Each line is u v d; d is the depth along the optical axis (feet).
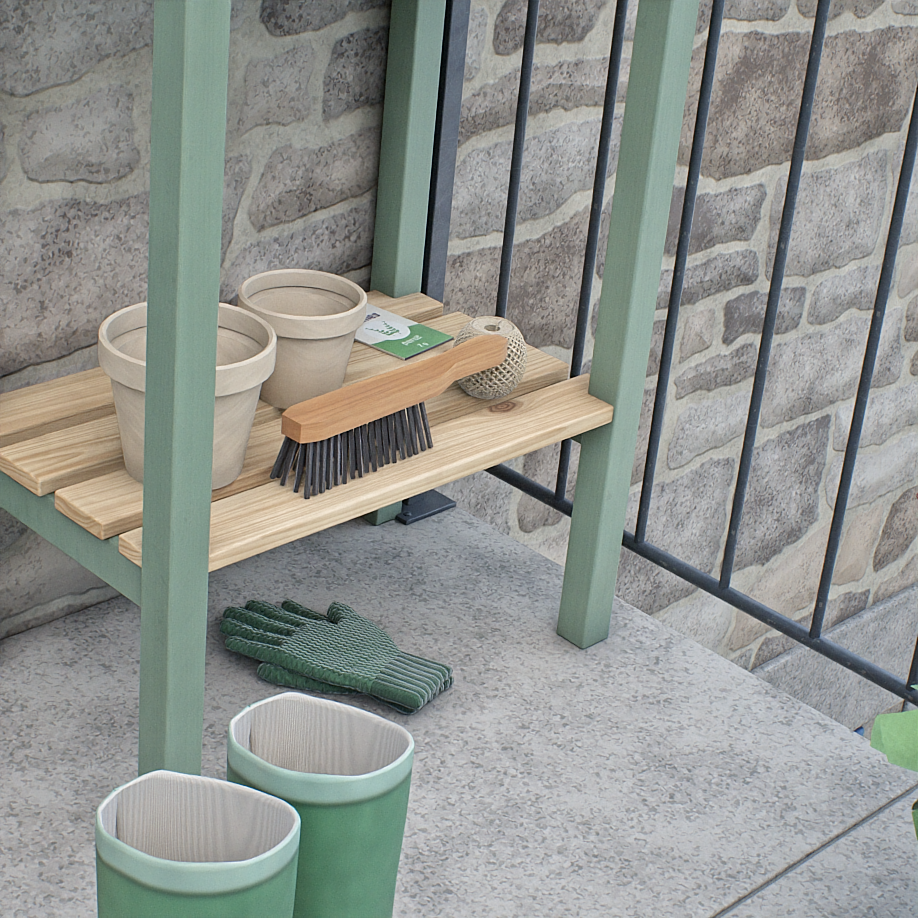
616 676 6.635
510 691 6.499
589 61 7.502
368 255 7.062
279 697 4.325
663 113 5.933
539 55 7.291
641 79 5.922
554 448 8.294
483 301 7.605
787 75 8.446
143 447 5.538
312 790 4.024
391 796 4.072
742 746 6.334
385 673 6.325
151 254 4.895
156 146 4.763
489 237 7.486
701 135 6.097
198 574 5.285
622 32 6.223
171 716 5.425
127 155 6.133
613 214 6.143
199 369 5.001
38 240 6.019
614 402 6.349
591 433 6.460
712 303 8.707
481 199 7.372
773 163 8.625
